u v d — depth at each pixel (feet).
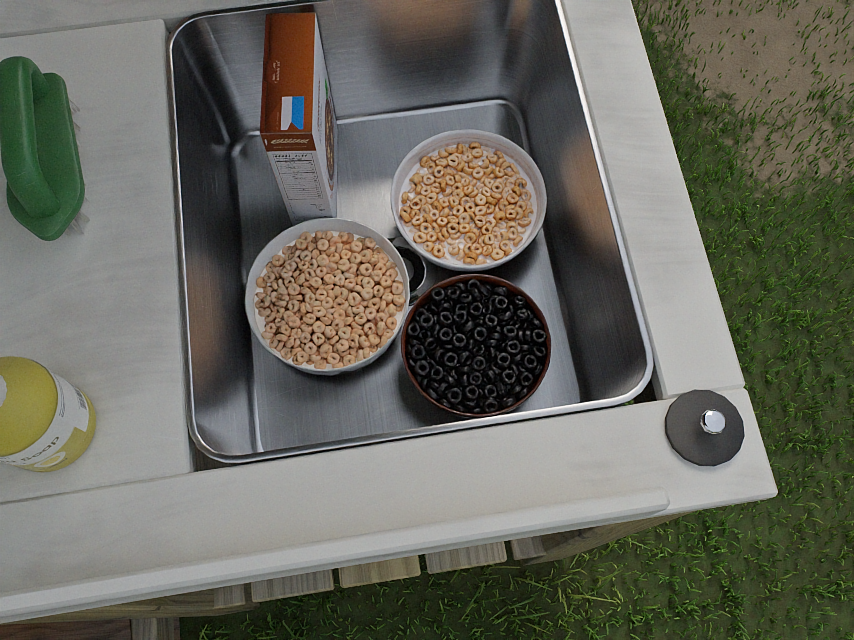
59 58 2.479
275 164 2.481
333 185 2.841
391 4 2.598
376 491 2.031
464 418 2.695
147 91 2.438
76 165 2.221
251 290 2.713
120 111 2.414
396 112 3.091
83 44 2.496
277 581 3.695
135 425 2.091
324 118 2.610
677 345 2.159
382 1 2.581
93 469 2.053
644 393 2.367
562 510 1.853
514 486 2.034
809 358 5.075
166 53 2.477
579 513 1.851
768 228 5.403
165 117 2.407
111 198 2.315
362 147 3.050
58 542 1.993
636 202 2.304
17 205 2.176
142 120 2.403
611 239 2.296
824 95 5.804
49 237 2.156
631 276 2.220
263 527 2.003
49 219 2.162
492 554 3.731
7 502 2.033
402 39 2.748
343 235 2.784
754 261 5.297
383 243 2.763
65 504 2.024
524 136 3.059
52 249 2.262
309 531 1.999
